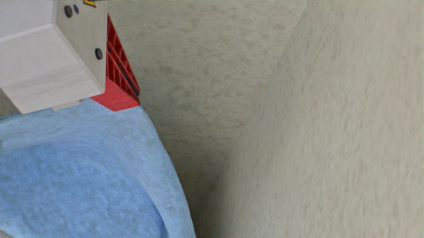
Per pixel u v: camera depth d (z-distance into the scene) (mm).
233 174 868
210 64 810
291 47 772
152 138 687
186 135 879
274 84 798
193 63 810
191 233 768
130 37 791
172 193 728
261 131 807
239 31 781
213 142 884
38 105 568
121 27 784
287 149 726
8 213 739
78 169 781
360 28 626
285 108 753
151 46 798
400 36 558
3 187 758
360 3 636
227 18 771
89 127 701
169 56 805
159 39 791
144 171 715
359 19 631
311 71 708
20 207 748
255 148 814
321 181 638
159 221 784
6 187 759
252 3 758
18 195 757
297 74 741
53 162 780
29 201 756
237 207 831
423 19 531
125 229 765
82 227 756
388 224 520
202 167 912
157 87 834
